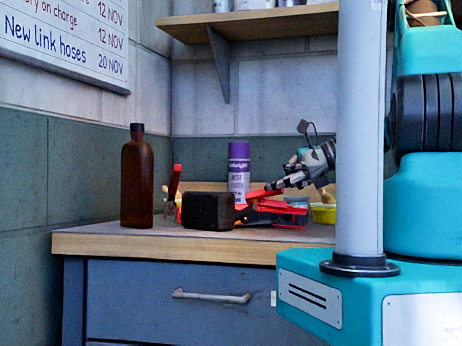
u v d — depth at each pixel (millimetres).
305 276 713
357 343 604
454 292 612
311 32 1686
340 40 647
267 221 1258
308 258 743
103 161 1457
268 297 1069
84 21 1347
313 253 792
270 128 1772
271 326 1067
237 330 1088
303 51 1741
